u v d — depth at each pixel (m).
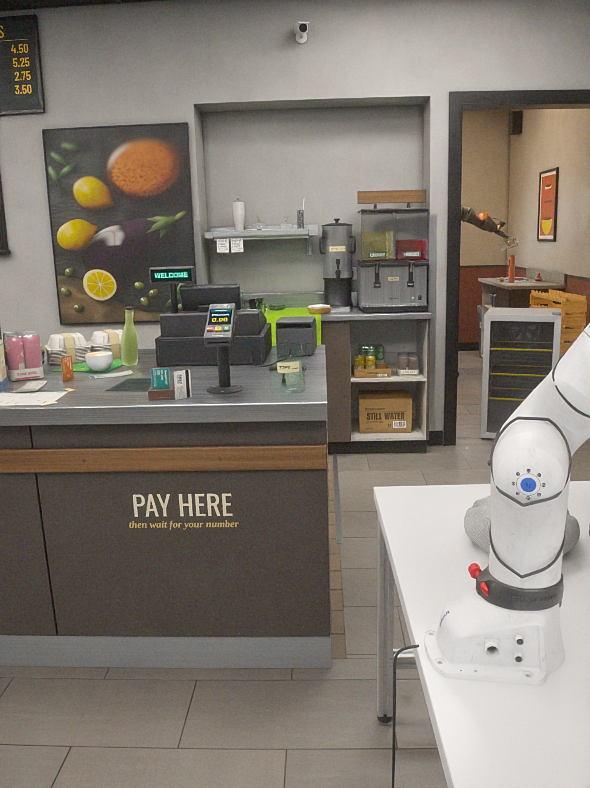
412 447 4.374
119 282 4.325
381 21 3.944
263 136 4.399
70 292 4.349
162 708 2.030
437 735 0.928
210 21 3.974
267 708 2.021
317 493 2.060
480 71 3.990
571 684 0.999
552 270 6.277
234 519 2.088
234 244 4.302
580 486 1.786
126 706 2.041
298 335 2.676
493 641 1.017
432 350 4.381
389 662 1.898
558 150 6.009
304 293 4.608
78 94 4.091
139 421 1.974
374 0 3.919
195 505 2.082
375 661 2.235
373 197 4.322
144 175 4.169
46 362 2.732
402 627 2.427
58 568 2.147
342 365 4.196
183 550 2.117
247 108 4.292
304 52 3.998
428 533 1.535
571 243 5.770
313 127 4.377
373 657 2.257
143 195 4.197
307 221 4.514
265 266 4.591
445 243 4.227
